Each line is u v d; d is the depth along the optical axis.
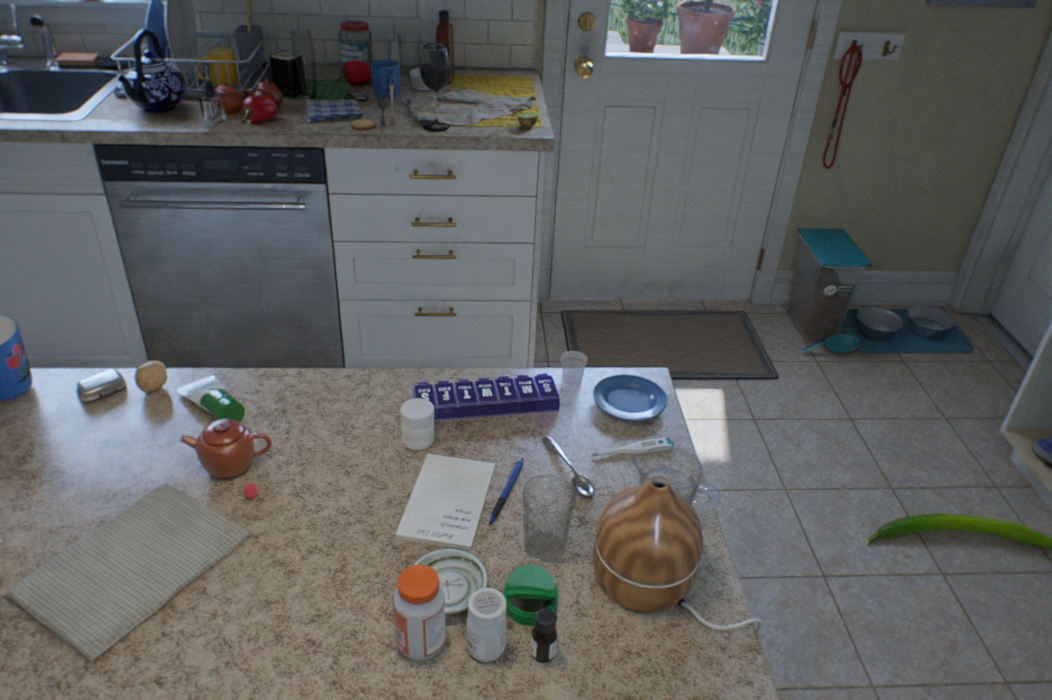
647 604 1.004
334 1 2.677
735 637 0.998
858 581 2.253
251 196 2.370
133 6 2.626
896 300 3.449
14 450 1.211
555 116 2.923
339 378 1.383
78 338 2.615
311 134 2.274
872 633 2.117
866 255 3.331
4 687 0.908
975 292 3.365
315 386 1.363
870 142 3.061
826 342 3.117
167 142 2.263
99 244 2.431
